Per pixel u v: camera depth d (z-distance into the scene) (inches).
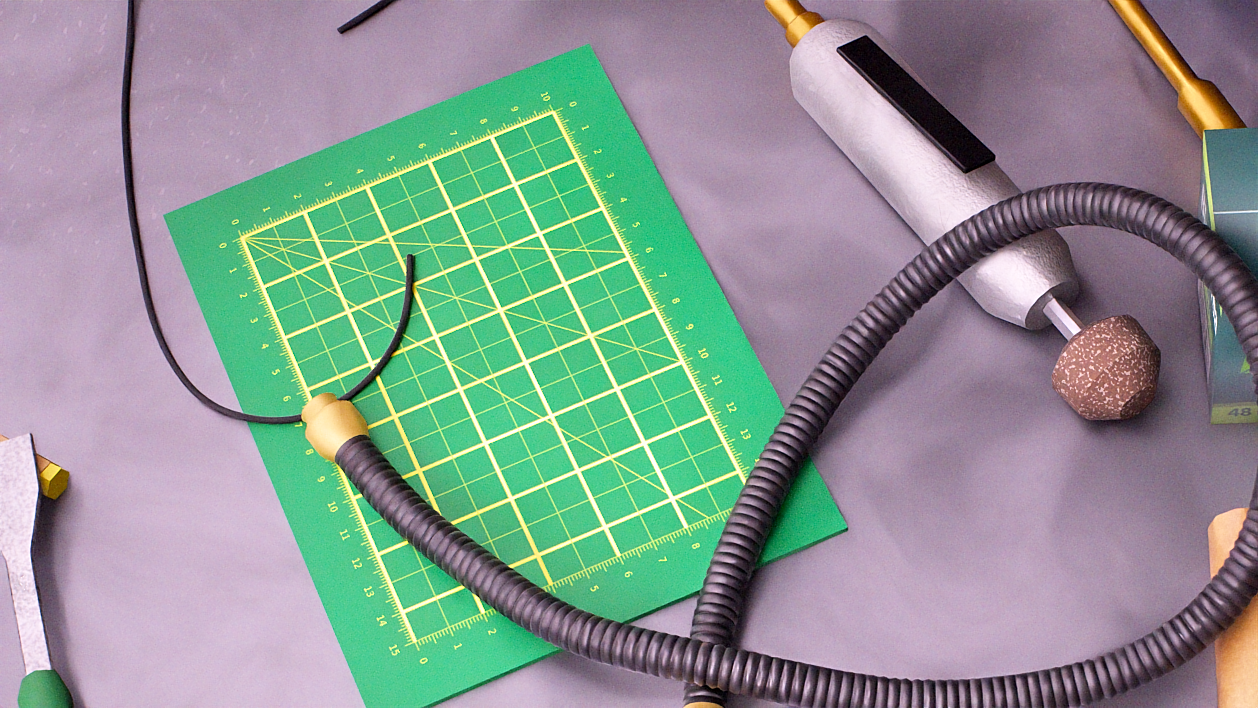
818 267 42.99
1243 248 39.00
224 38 45.61
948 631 40.19
